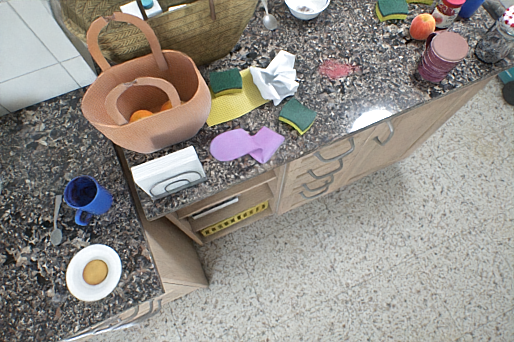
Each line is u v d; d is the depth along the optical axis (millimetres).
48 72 913
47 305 802
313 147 935
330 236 1768
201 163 917
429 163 1912
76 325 788
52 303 803
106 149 939
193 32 850
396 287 1685
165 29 797
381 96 992
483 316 1644
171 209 876
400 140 1393
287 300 1661
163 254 989
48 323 789
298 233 1772
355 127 957
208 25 852
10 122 965
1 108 951
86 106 784
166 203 878
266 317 1635
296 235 1769
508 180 1881
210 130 950
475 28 1080
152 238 938
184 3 1011
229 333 1609
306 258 1729
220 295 1666
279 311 1644
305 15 1028
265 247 1746
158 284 820
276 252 1738
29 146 940
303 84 1004
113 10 938
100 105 828
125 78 838
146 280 823
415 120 1214
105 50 786
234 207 1435
